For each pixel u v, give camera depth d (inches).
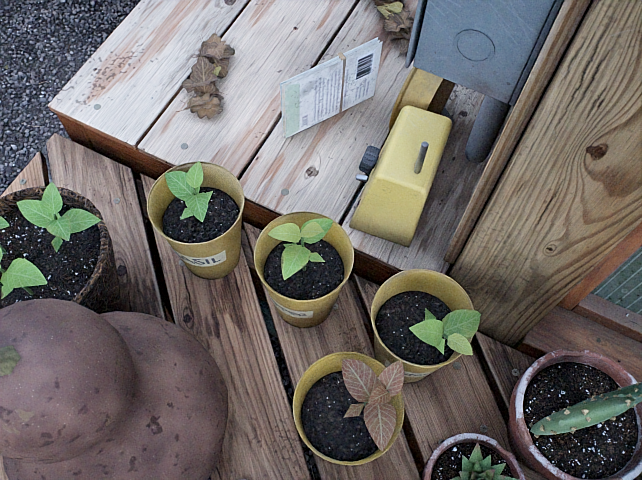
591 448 19.35
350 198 25.36
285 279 20.18
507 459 19.77
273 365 23.85
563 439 19.43
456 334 18.32
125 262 25.59
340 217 24.97
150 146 26.26
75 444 14.33
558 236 17.22
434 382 23.70
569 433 19.52
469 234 20.45
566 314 24.19
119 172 27.50
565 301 23.74
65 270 21.27
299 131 26.67
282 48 28.84
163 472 17.53
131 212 26.63
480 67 14.94
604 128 13.30
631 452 19.45
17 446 13.55
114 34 28.98
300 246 20.92
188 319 24.59
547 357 20.17
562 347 23.59
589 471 19.06
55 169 27.50
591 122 13.34
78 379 13.83
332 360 19.81
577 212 16.00
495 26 13.77
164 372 18.12
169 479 17.76
